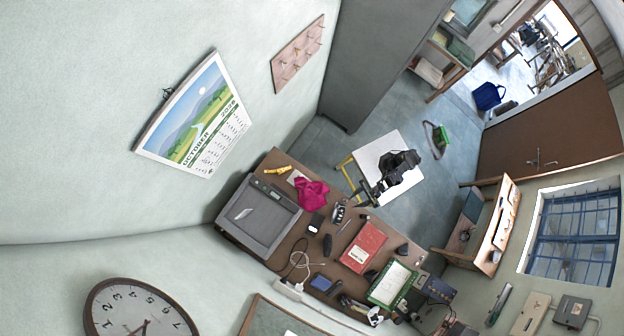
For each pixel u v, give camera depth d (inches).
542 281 24.57
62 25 4.22
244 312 24.71
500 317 32.18
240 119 31.74
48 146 7.22
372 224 50.70
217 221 42.66
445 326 38.19
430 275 59.12
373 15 30.87
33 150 6.02
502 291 35.55
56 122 7.23
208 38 15.83
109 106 11.11
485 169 76.24
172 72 15.04
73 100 7.85
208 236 42.95
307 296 45.48
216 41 16.98
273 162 53.56
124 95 11.90
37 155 6.47
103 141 12.18
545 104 40.13
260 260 49.15
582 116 19.67
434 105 89.72
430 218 79.75
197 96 19.53
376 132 86.59
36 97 4.97
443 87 73.64
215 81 20.49
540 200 41.55
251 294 31.17
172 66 14.57
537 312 19.16
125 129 13.90
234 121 30.43
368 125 87.14
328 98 70.86
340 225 50.73
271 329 23.29
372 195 31.82
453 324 38.50
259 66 27.08
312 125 86.98
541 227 38.52
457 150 85.47
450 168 83.80
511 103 76.20
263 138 49.47
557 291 17.01
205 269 29.28
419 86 91.59
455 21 53.98
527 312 22.57
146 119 15.63
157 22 10.23
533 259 36.12
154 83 14.02
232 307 24.17
